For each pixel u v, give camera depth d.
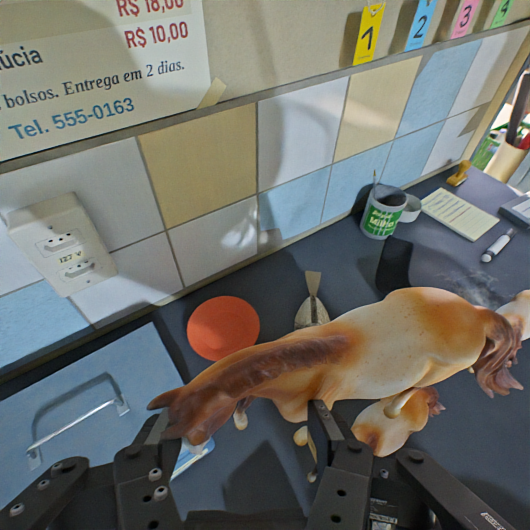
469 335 0.164
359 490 0.084
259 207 0.550
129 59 0.307
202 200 0.470
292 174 0.538
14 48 0.259
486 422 0.461
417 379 0.166
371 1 0.411
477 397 0.483
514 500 0.404
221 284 0.618
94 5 0.268
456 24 0.474
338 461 0.103
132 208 0.415
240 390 0.121
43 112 0.298
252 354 0.130
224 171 0.457
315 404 0.146
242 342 0.536
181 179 0.426
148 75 0.325
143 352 0.440
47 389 0.408
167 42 0.315
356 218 0.736
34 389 0.408
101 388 0.409
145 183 0.401
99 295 0.484
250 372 0.123
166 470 0.121
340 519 0.075
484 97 0.711
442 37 0.525
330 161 0.569
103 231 0.414
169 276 0.541
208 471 0.424
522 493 0.408
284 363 0.132
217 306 0.574
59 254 0.362
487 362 0.210
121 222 0.420
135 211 0.420
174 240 0.493
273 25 0.363
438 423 0.460
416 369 0.162
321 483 0.086
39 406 0.395
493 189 0.804
